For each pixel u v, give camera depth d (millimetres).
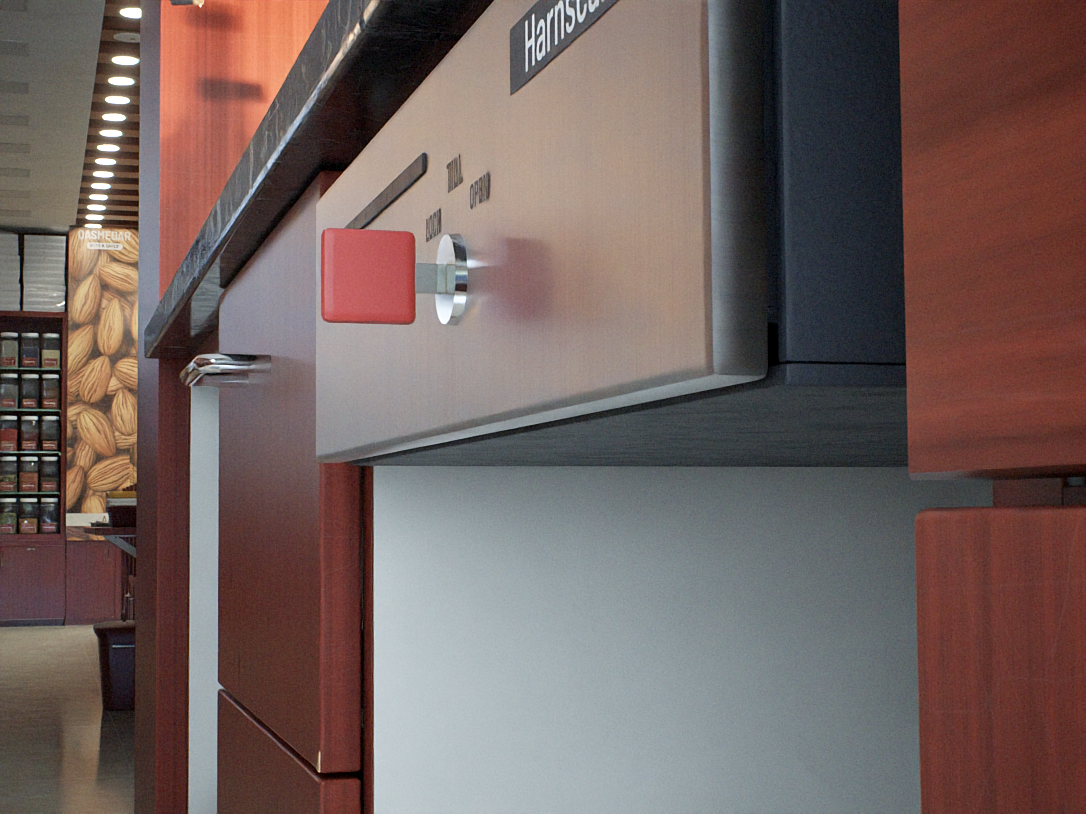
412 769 709
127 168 10032
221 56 1636
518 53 390
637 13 313
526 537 729
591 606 736
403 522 714
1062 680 198
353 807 711
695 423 390
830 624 768
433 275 444
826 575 769
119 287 11861
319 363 661
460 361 441
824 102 286
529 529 730
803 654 763
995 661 211
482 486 725
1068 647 197
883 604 776
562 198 357
